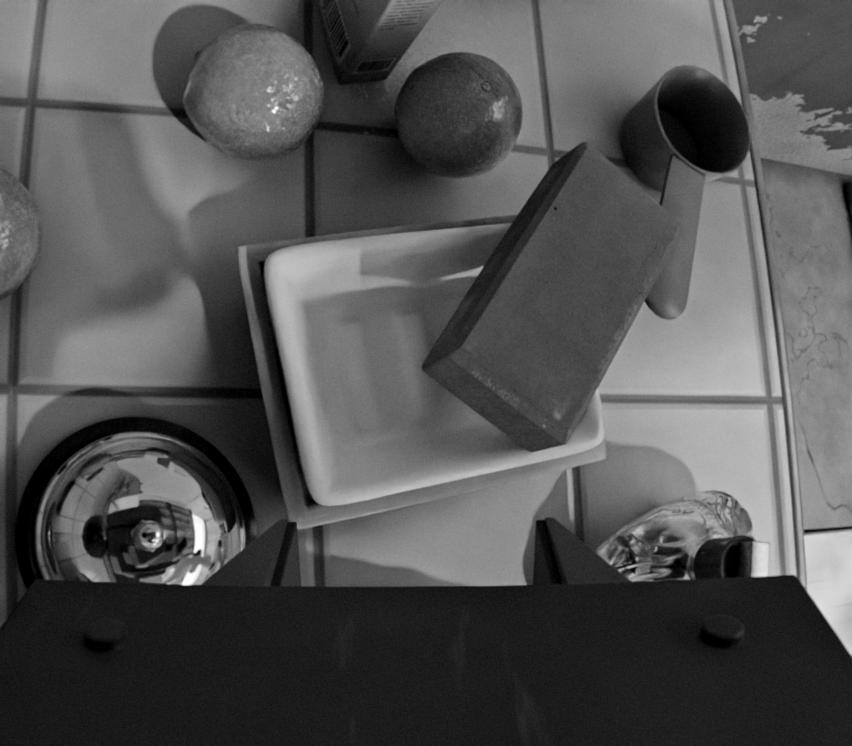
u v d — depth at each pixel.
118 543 0.274
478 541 0.364
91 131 0.339
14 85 0.331
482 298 0.303
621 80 0.432
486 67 0.344
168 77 0.354
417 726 0.106
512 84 0.350
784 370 0.434
